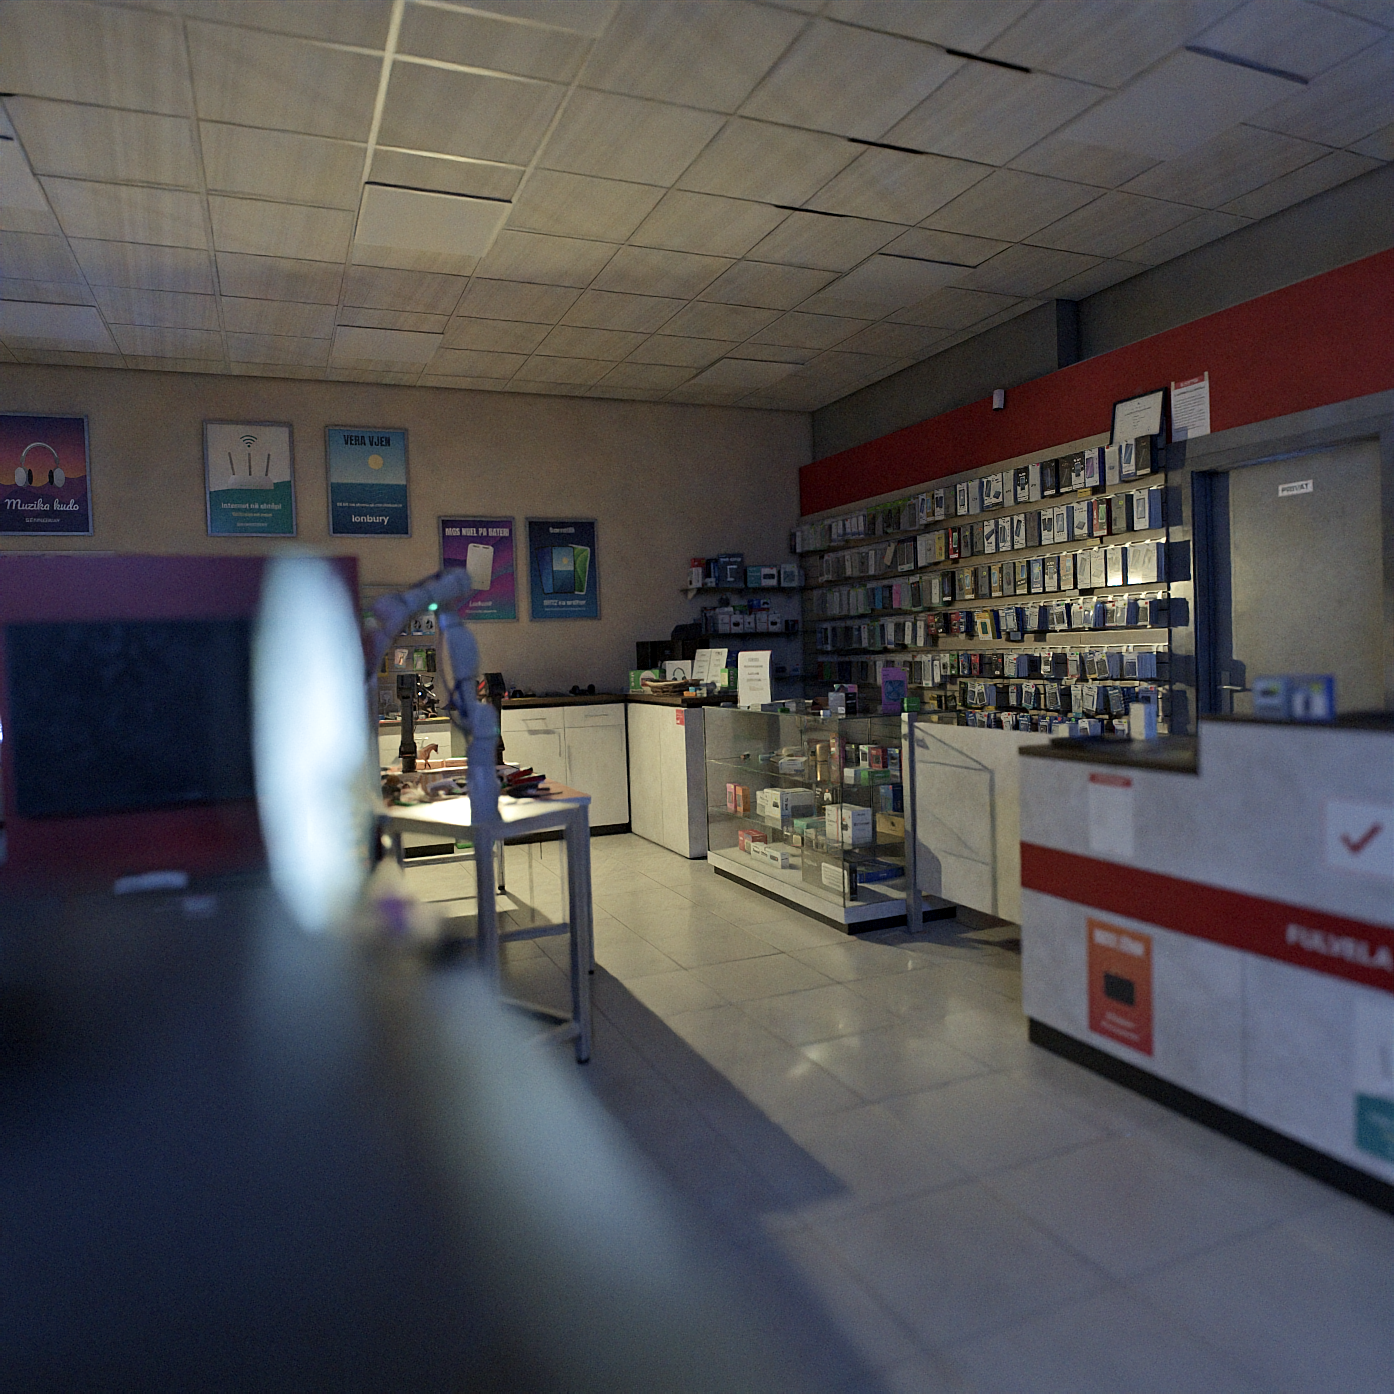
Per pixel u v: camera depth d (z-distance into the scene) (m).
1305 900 2.281
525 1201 0.525
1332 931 2.222
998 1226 2.180
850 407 7.608
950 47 3.180
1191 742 3.078
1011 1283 1.981
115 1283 0.152
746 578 7.740
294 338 5.820
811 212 4.380
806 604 8.052
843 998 3.649
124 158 3.672
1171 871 2.630
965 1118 2.687
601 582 7.479
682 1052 3.209
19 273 4.681
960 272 5.127
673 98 3.430
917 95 3.460
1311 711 2.262
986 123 3.665
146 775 0.246
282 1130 0.206
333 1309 0.149
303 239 4.459
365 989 0.350
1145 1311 1.876
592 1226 0.500
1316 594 4.227
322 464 6.711
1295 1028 2.316
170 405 6.351
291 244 4.507
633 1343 0.412
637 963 4.152
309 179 3.904
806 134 3.707
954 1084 2.898
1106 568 5.044
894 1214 2.243
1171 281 5.061
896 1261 2.069
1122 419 4.999
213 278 4.855
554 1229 0.498
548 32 3.033
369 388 6.819
